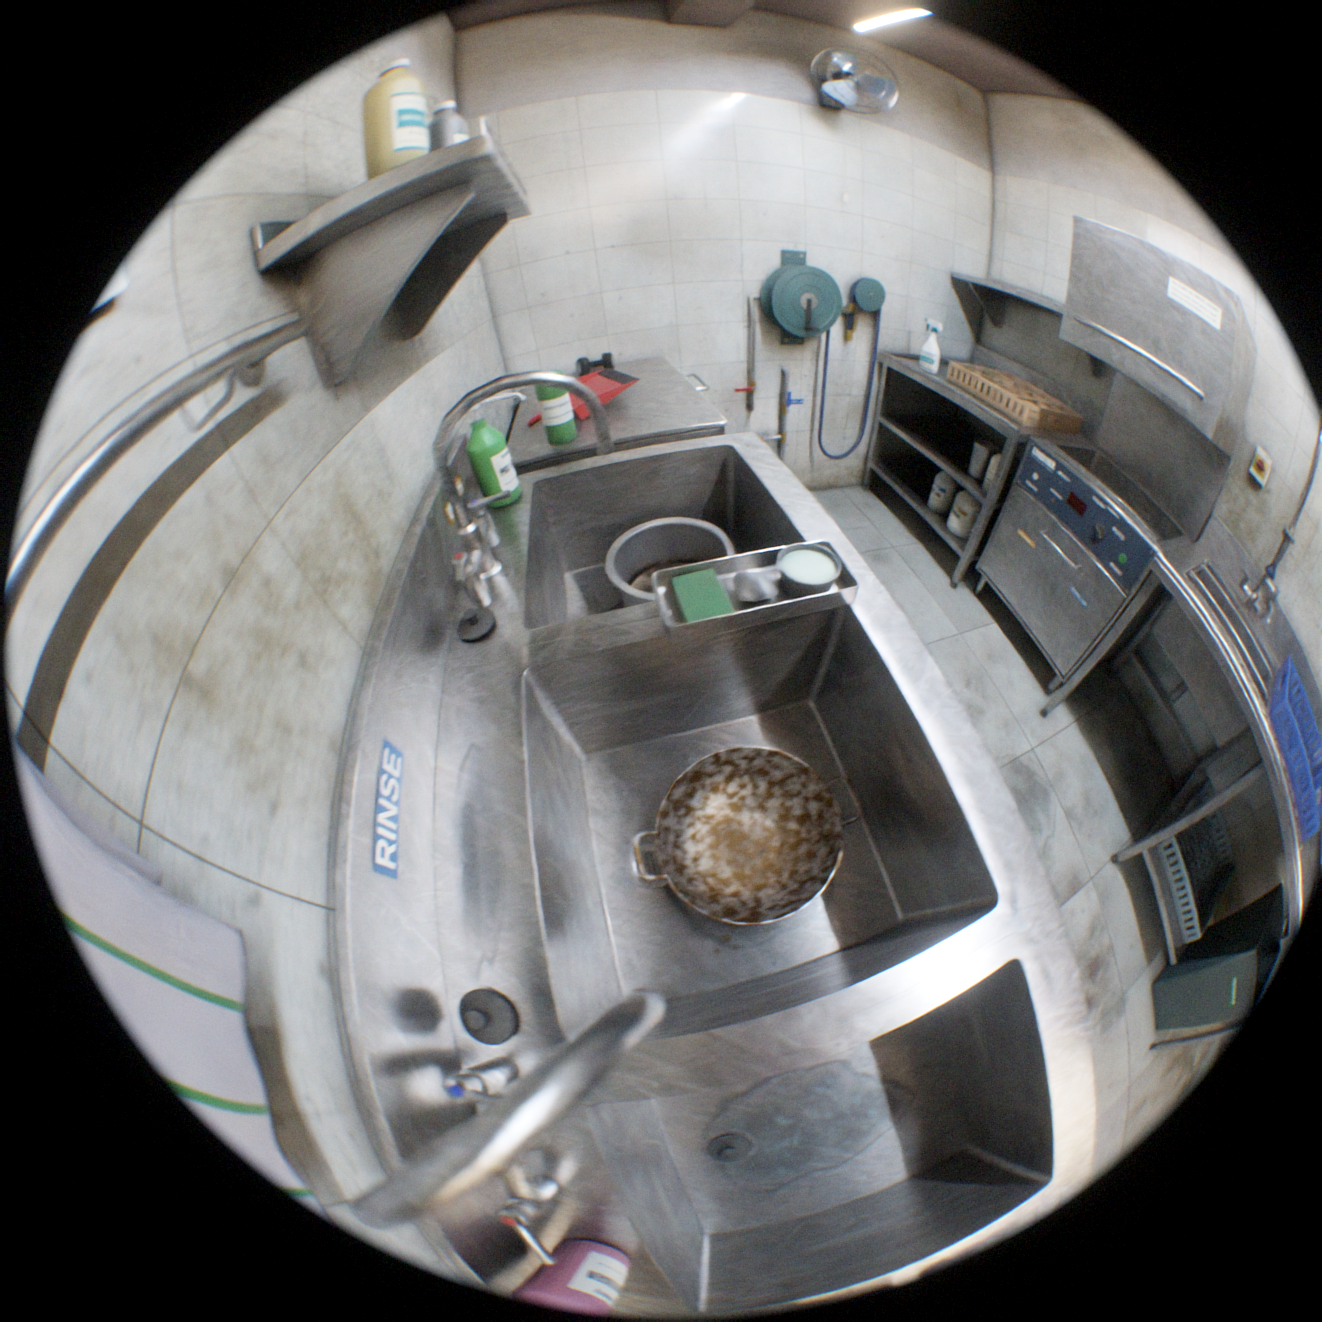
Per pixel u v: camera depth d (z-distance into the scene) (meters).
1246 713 0.343
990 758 0.434
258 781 0.208
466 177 0.201
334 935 0.223
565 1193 0.139
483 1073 0.209
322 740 0.308
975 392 1.325
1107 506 0.858
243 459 0.213
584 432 1.040
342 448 0.389
